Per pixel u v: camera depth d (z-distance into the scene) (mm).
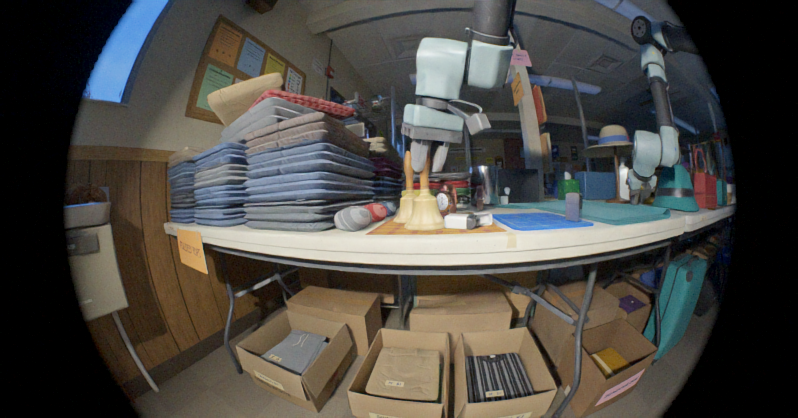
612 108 2948
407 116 336
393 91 1090
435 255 309
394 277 1248
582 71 2115
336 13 1409
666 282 343
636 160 290
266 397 513
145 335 299
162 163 536
